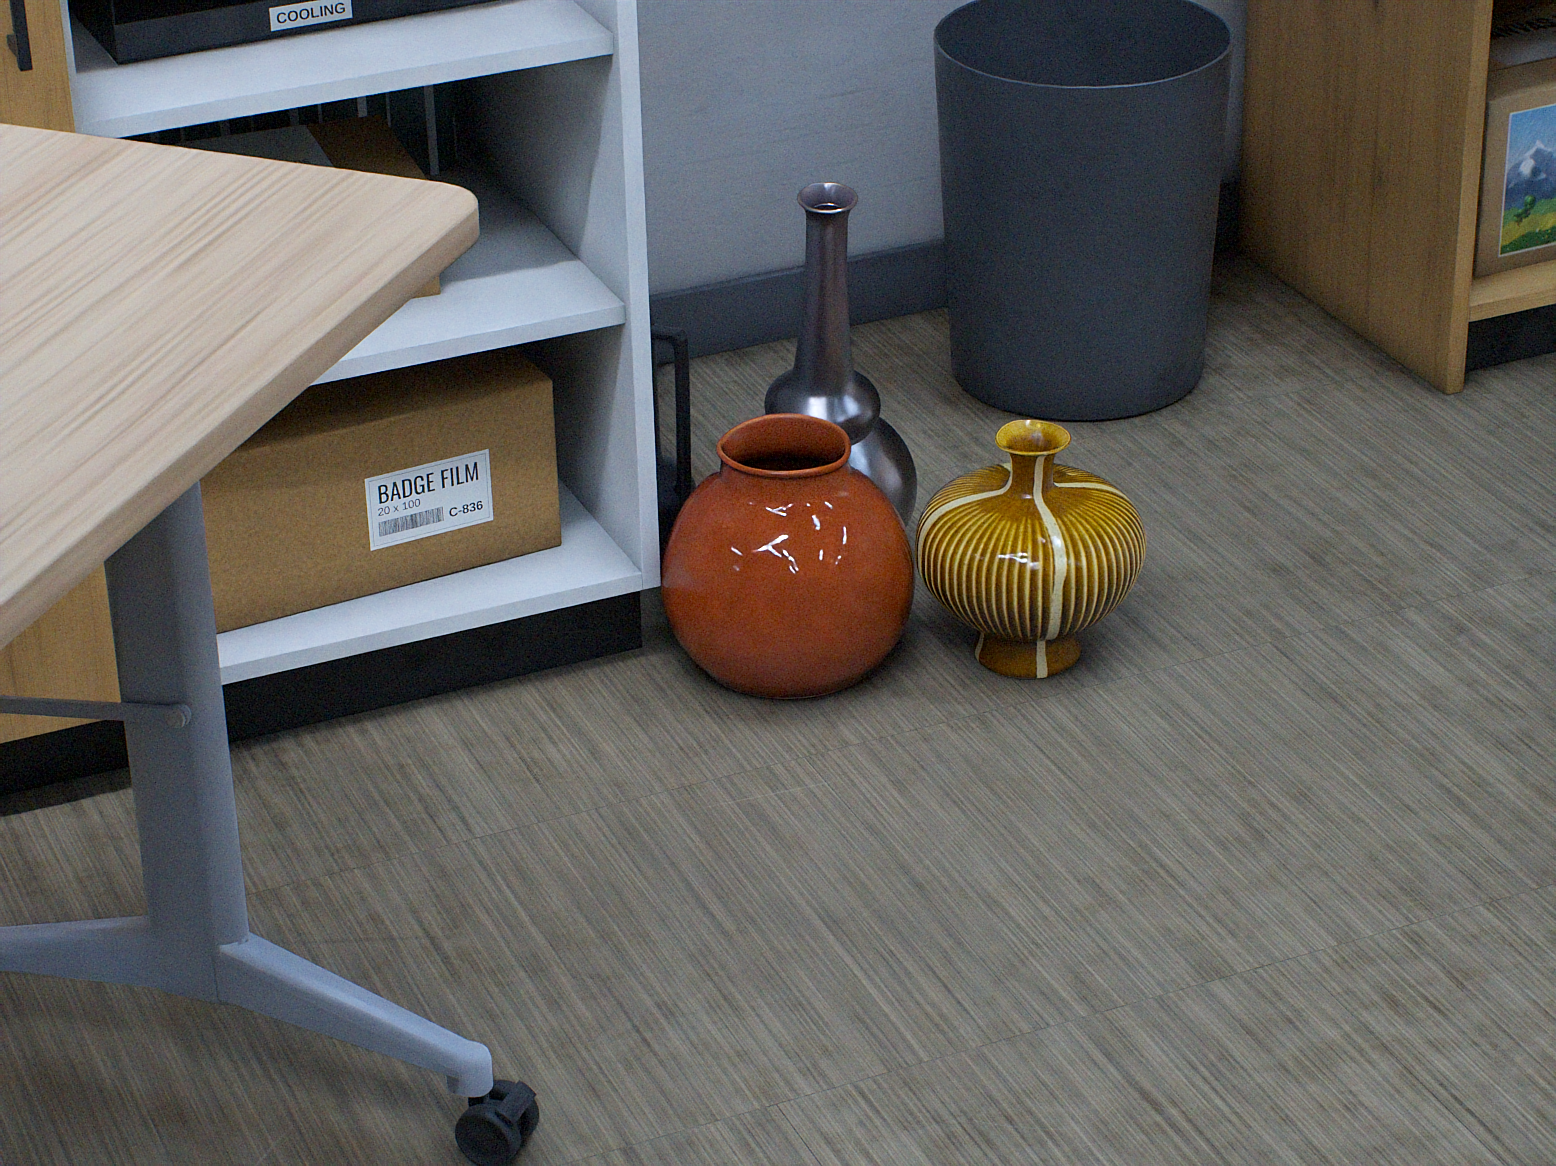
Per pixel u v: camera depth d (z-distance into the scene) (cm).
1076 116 359.4
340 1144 271.5
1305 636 336.7
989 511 323.9
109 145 248.4
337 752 322.0
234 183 241.8
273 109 294.7
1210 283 381.8
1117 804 311.5
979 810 311.1
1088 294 369.6
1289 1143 269.1
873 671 332.7
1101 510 324.5
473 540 327.7
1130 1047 280.2
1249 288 407.3
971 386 382.9
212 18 301.8
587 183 318.8
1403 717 323.4
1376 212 386.8
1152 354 375.4
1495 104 374.7
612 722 325.6
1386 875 300.8
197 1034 284.4
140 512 202.5
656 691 330.3
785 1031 283.1
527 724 325.6
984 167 367.0
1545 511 357.9
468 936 295.7
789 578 319.6
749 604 320.5
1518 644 334.5
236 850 266.5
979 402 382.6
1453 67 366.9
